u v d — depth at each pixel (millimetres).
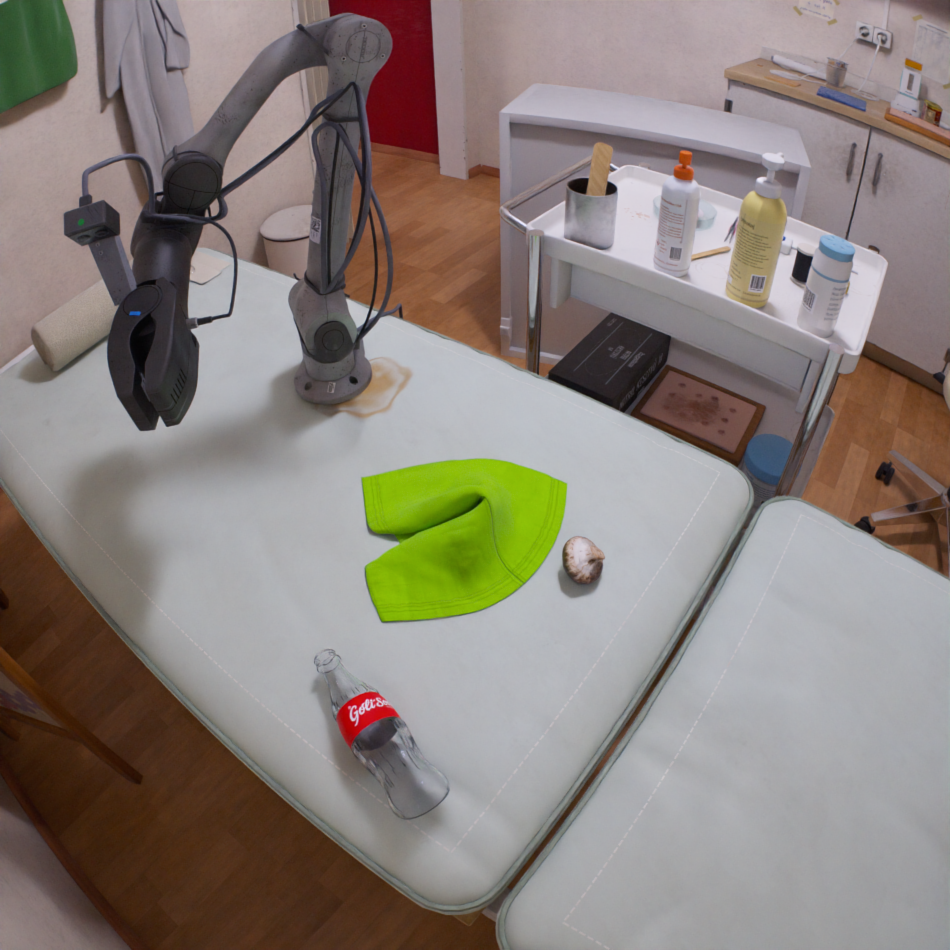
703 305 794
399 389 890
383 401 881
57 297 1670
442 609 664
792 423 1120
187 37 1502
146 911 986
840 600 647
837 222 1765
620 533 726
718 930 437
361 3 2724
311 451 822
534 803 540
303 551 720
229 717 601
